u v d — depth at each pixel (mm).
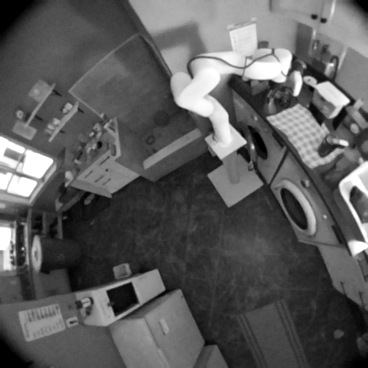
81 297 916
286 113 817
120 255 2102
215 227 1758
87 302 810
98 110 1514
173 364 788
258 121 1019
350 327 793
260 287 1383
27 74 737
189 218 1899
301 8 371
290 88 811
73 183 1797
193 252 1759
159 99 1765
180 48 707
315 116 717
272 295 1308
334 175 629
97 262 2231
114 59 1097
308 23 412
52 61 799
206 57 392
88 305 808
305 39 694
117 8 689
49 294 1764
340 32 305
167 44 659
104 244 2272
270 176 1436
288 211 1270
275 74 421
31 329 459
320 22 351
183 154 1919
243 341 1216
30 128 1177
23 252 1903
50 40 637
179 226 1914
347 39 301
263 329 1197
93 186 2169
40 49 644
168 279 1757
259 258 1488
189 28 604
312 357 833
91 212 2574
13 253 1717
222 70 440
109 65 1128
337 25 293
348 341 724
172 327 1106
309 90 787
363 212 468
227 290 1493
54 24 546
